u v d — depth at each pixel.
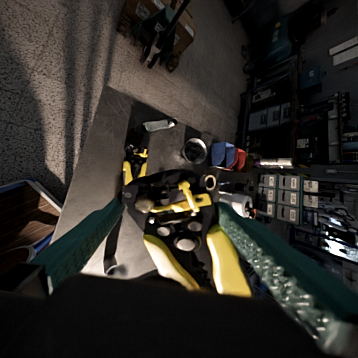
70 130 0.946
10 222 0.664
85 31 1.011
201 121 1.938
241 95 2.818
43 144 0.856
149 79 1.373
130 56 1.242
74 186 0.270
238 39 2.787
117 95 0.327
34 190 0.719
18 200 0.682
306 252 5.716
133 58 1.261
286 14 2.699
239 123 2.783
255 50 3.452
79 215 0.275
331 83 2.088
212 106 2.129
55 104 0.895
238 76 2.771
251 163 0.719
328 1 2.419
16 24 0.785
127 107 0.344
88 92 1.020
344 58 2.043
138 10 1.026
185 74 1.726
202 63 1.966
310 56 2.417
